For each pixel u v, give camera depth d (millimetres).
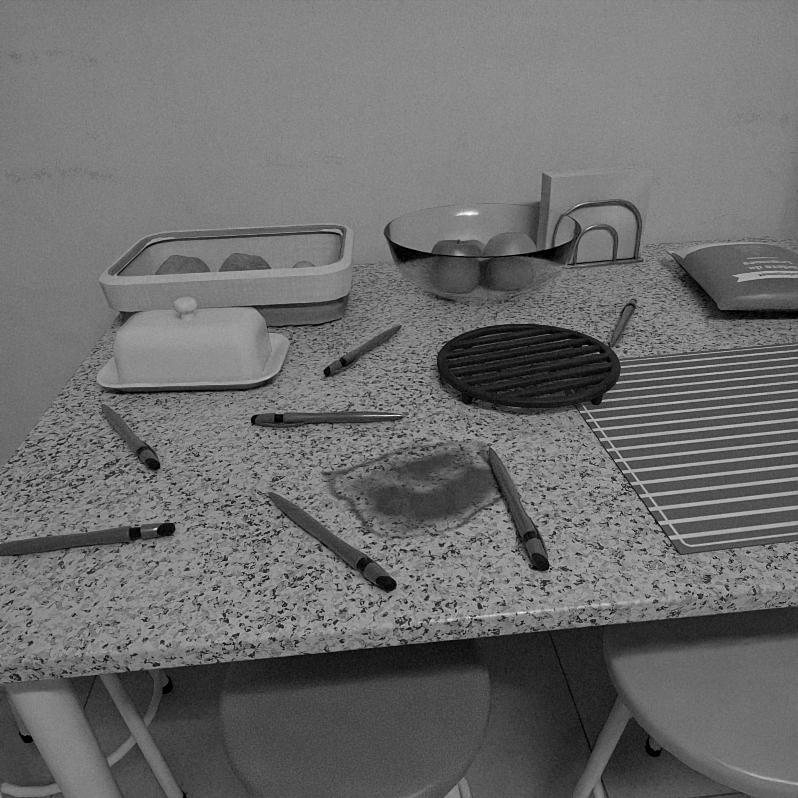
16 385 1060
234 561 442
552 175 877
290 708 675
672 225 1018
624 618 403
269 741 646
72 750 493
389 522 470
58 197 922
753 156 975
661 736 653
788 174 993
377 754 629
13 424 1095
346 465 534
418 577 422
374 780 611
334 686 694
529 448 544
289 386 657
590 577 416
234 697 697
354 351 696
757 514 458
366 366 688
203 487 516
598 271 915
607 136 943
